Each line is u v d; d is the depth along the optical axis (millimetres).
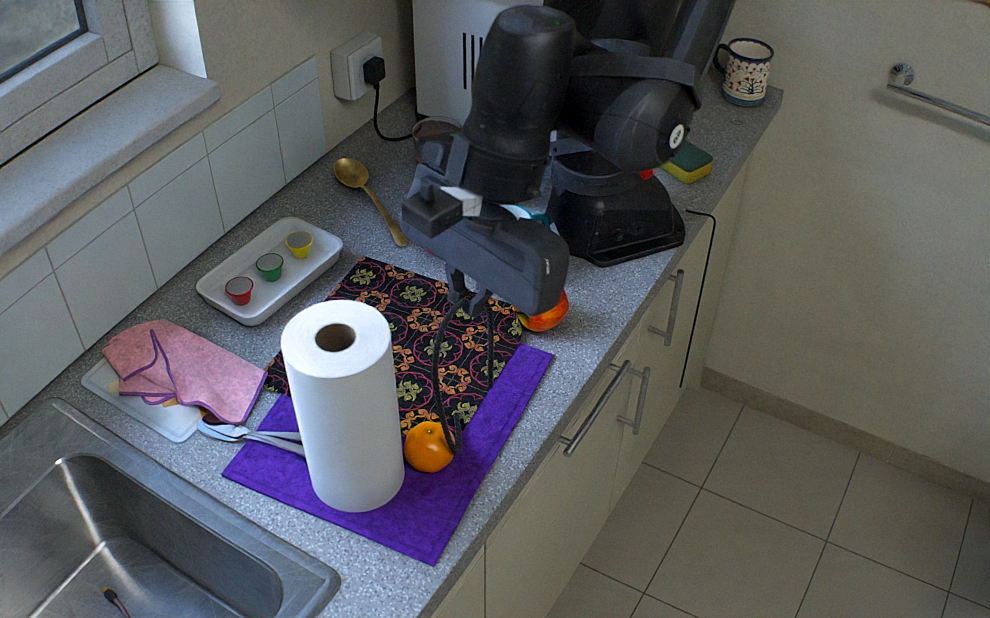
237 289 1279
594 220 1332
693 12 849
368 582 984
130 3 1194
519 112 835
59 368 1191
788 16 1678
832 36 1653
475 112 861
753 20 1724
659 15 1116
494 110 840
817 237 1950
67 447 1105
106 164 1112
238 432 1121
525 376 1202
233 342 1249
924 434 2102
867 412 2162
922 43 1557
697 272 1815
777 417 2328
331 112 1555
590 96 864
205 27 1214
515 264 906
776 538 2063
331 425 938
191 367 1178
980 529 2053
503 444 1122
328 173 1539
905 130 1684
